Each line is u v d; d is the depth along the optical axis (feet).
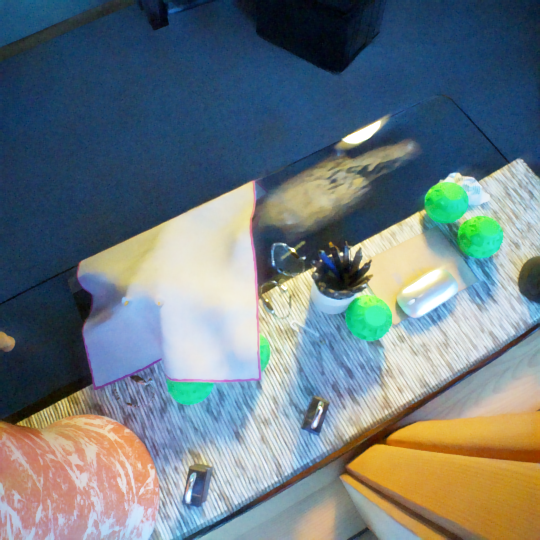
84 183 5.694
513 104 6.057
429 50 6.496
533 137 5.821
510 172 2.635
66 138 6.001
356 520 2.080
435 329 2.287
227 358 2.060
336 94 6.175
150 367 2.246
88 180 5.710
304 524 2.080
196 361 2.034
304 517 2.093
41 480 1.121
